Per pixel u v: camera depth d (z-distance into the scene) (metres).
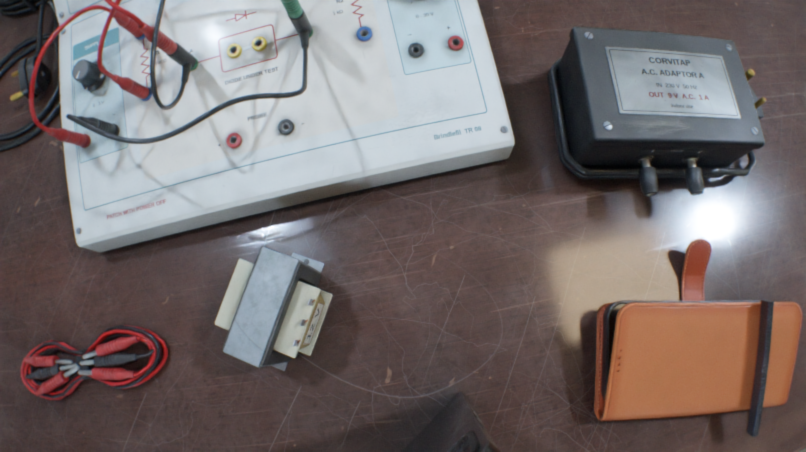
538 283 0.316
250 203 0.305
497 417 0.295
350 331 0.312
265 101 0.302
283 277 0.264
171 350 0.310
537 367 0.302
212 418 0.298
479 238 0.325
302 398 0.301
